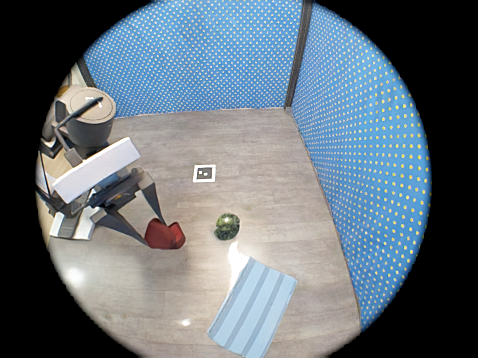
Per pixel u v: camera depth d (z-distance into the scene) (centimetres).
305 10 50.6
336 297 39.9
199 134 77.3
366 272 36.5
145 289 42.2
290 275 43.8
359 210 40.2
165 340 35.4
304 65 65.7
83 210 54.1
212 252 47.9
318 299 40.0
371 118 34.5
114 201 21.8
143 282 43.2
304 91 68.7
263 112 86.2
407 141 25.7
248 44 64.4
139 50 62.8
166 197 58.6
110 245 49.0
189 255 47.5
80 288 41.1
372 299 33.7
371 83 32.9
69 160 15.1
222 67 71.7
